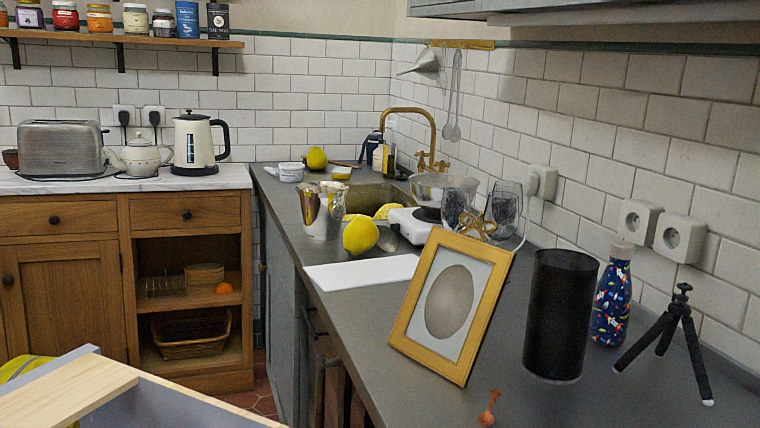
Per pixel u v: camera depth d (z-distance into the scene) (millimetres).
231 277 2553
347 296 1248
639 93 1200
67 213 2050
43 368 1095
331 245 1554
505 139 1702
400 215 1647
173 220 2167
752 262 976
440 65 2110
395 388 924
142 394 1091
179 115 2395
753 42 965
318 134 2592
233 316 2690
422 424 840
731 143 1004
